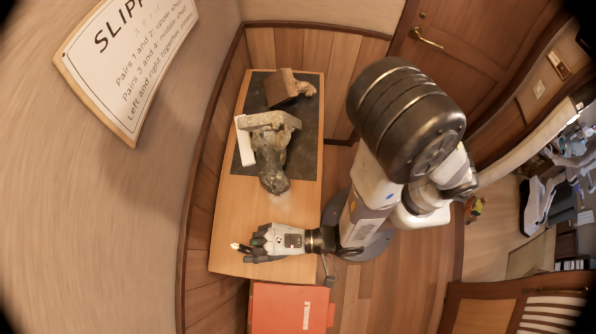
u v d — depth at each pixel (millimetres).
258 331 761
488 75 670
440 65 768
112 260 205
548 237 1056
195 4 329
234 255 582
